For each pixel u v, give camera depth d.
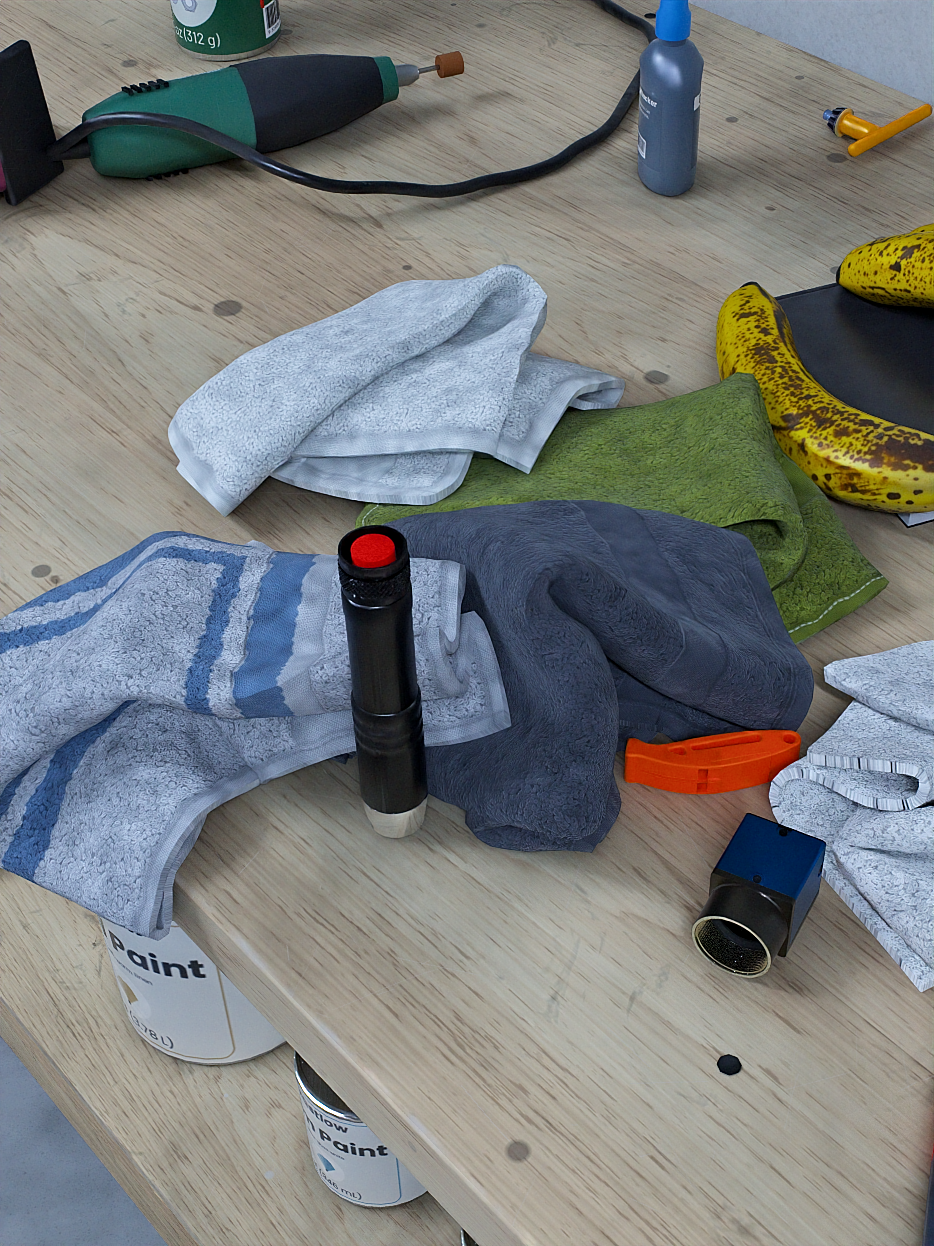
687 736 0.677
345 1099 0.609
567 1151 0.558
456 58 1.047
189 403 0.789
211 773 0.658
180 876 0.643
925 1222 0.526
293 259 0.945
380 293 0.847
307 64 1.011
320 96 1.010
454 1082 0.577
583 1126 0.564
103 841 0.649
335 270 0.936
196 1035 1.355
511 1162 0.555
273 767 0.654
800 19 1.116
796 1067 0.577
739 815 0.655
